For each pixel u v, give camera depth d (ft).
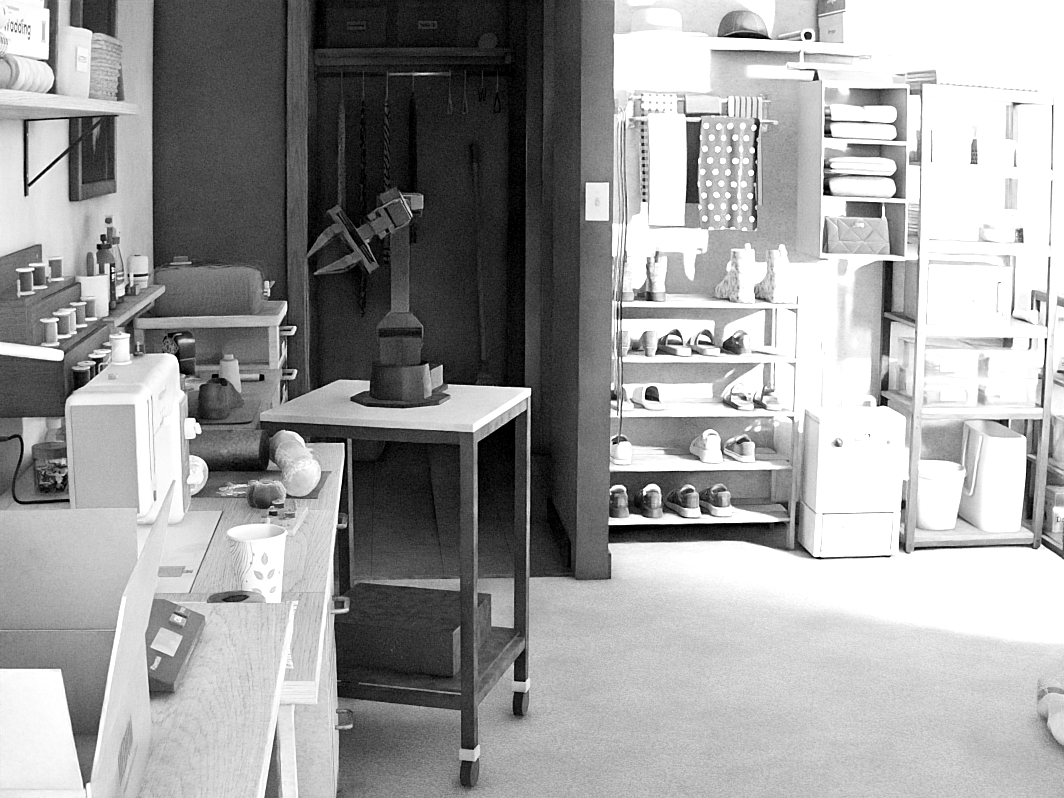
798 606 15.023
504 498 19.460
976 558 16.702
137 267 12.604
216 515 8.296
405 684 10.793
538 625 14.452
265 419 10.597
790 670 13.199
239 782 3.970
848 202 16.977
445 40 22.758
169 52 14.447
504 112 24.157
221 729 4.333
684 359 16.542
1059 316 17.962
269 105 14.651
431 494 19.649
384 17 22.627
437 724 11.979
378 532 17.769
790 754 11.357
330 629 9.534
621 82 16.950
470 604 10.489
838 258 16.120
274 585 6.513
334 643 10.310
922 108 15.853
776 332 17.502
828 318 17.723
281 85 14.619
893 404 18.010
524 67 21.315
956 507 17.129
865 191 16.048
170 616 5.055
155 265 14.882
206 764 4.079
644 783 10.870
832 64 16.137
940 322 16.411
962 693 12.545
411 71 22.826
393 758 11.295
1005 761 11.080
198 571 7.271
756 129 16.588
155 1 14.323
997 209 17.018
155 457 7.180
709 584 15.780
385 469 21.082
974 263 16.712
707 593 15.469
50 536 4.156
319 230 24.304
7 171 8.803
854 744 11.519
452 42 22.772
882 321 17.582
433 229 24.459
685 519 16.957
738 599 15.264
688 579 15.959
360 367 24.825
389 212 9.932
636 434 17.818
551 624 14.483
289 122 14.657
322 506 8.520
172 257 14.881
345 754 11.351
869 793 10.611
